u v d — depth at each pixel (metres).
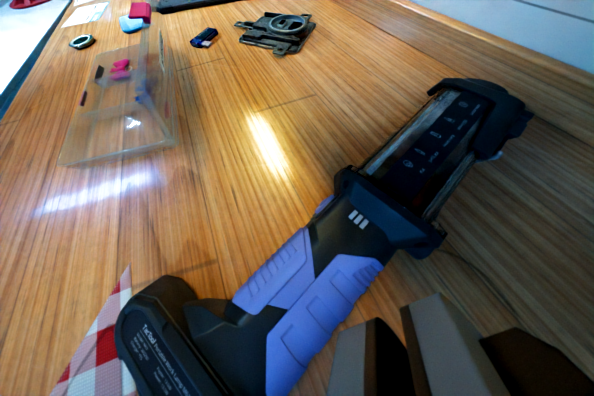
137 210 0.192
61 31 0.502
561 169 0.163
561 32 0.168
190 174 0.207
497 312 0.121
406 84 0.240
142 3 0.188
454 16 0.233
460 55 0.228
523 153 0.174
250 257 0.156
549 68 0.171
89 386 0.126
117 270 0.163
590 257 0.130
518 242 0.139
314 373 0.117
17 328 0.149
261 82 0.279
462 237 0.145
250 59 0.316
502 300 0.124
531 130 0.185
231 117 0.247
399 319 0.125
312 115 0.231
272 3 0.428
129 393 0.122
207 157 0.217
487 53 0.205
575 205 0.147
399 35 0.289
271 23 0.329
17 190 0.226
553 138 0.178
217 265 0.156
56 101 0.320
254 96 0.264
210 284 0.149
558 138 0.178
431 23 0.241
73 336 0.142
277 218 0.170
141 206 0.194
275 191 0.184
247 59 0.317
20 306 0.158
